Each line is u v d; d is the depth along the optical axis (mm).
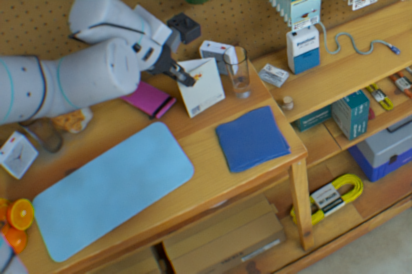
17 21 839
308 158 1521
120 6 745
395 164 1777
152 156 1031
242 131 1097
